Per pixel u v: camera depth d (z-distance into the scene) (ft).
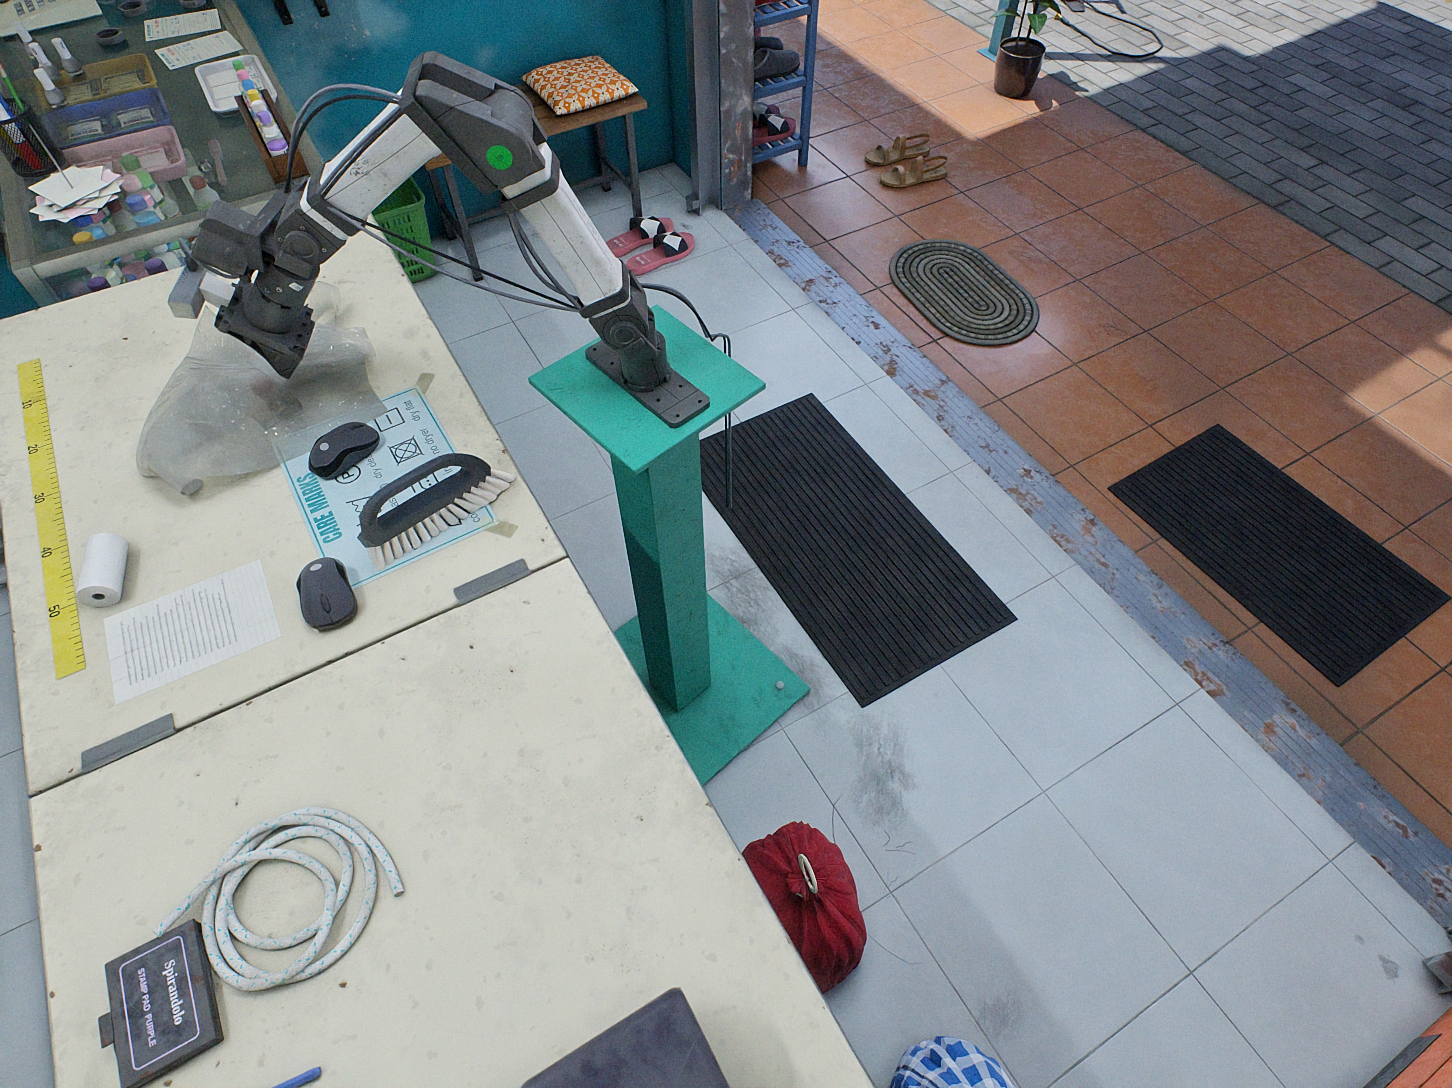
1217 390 8.280
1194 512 7.360
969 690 6.369
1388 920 5.417
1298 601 6.810
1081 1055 4.976
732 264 9.458
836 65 12.237
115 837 2.803
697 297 9.114
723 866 2.751
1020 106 11.546
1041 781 5.954
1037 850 5.673
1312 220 9.974
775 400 8.189
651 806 2.867
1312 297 9.129
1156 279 9.309
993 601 6.806
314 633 3.262
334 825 2.796
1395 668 6.484
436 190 9.227
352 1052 2.442
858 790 5.914
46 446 3.830
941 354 8.582
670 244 9.336
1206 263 9.481
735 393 3.851
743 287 9.217
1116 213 10.053
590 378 3.908
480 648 3.225
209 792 2.893
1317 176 10.531
